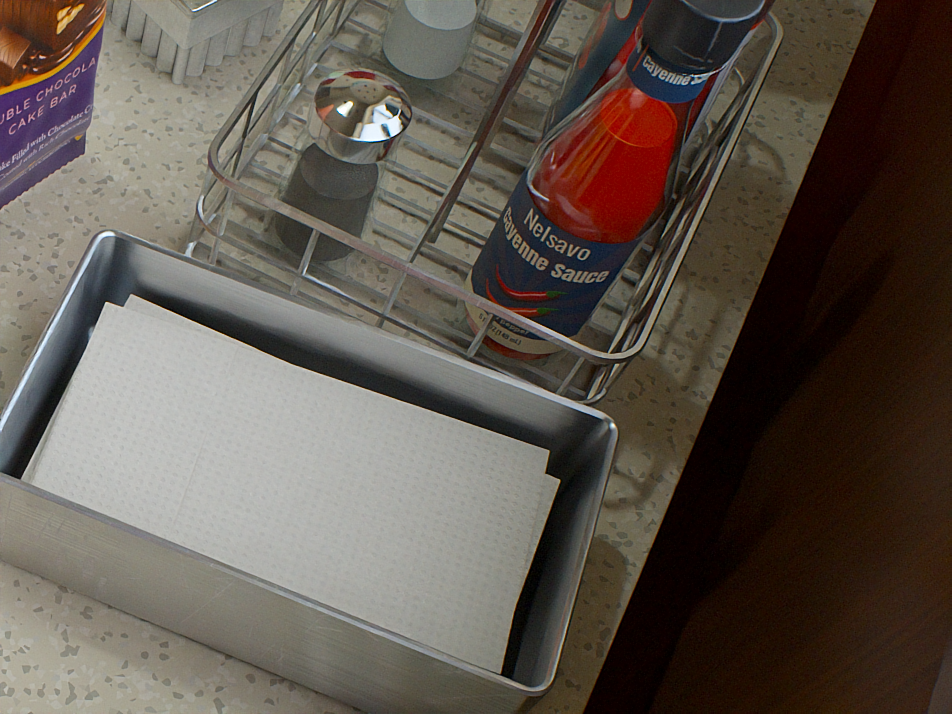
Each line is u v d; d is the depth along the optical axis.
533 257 0.525
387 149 0.533
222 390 0.527
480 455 0.520
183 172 0.624
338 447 0.519
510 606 0.492
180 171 0.625
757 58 0.678
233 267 0.601
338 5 0.645
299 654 0.492
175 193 0.618
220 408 0.524
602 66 0.556
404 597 0.491
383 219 0.618
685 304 0.605
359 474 0.514
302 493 0.508
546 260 0.522
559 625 0.465
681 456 0.569
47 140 0.579
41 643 0.515
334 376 0.545
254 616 0.483
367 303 0.596
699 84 0.460
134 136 0.633
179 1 0.612
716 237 0.624
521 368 0.585
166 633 0.520
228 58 0.658
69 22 0.529
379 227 0.616
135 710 0.505
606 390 0.537
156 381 0.527
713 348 0.595
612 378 0.532
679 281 0.611
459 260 0.602
